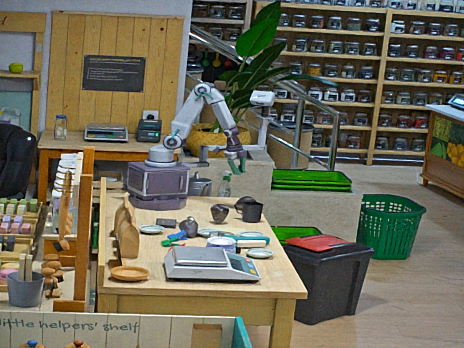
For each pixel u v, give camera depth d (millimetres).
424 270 6601
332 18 9714
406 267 6645
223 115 4526
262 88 9910
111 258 3865
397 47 9836
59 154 6114
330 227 6562
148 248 4025
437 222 7864
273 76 6836
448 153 8706
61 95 6470
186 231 4196
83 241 3455
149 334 3505
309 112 9757
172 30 6417
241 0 9312
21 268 3508
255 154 6604
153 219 4461
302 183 6537
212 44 6731
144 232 4243
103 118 6536
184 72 6516
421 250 7063
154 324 3496
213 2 9540
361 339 5321
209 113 8293
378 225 7161
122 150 6113
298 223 6535
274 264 3916
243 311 3656
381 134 10149
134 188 4664
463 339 5398
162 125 6584
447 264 6763
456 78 9762
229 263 3702
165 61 6469
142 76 6479
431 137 9006
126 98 6513
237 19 9480
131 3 6361
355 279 5603
